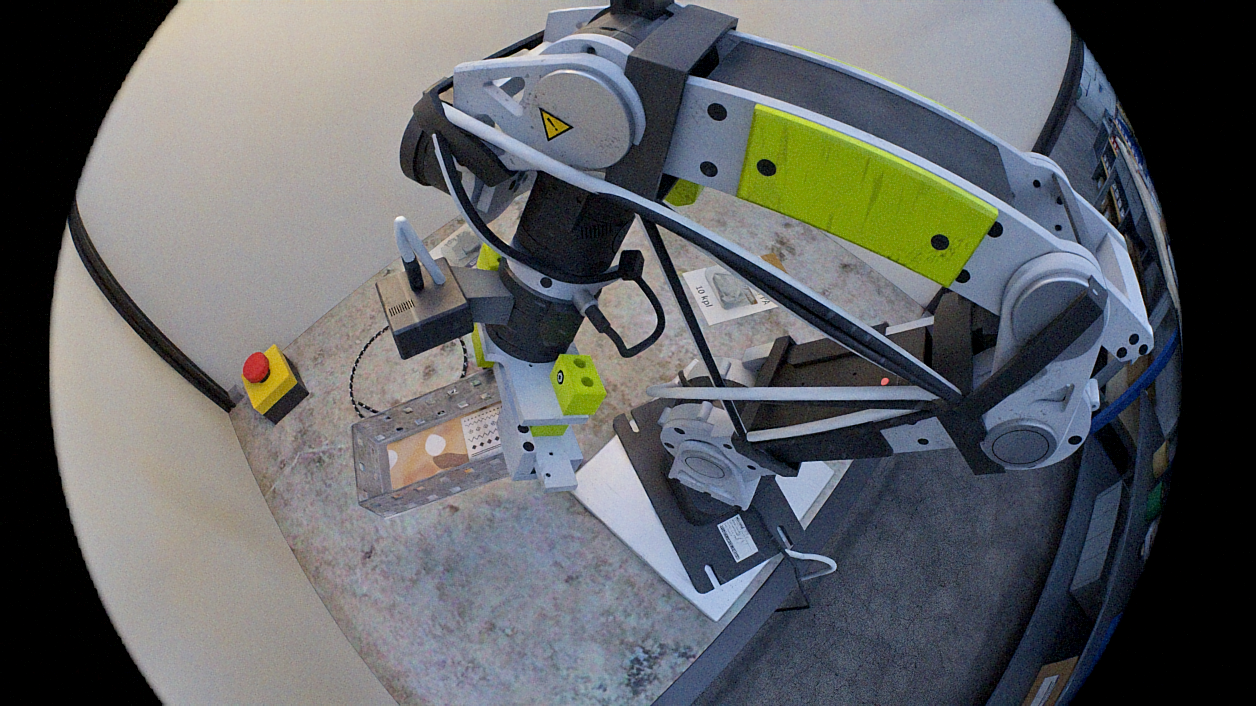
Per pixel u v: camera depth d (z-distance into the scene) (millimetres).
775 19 497
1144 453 684
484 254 318
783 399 209
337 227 547
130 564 155
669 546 460
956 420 177
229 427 507
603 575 456
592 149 161
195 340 447
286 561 414
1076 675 423
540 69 143
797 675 978
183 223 355
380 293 229
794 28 488
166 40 183
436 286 235
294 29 324
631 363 579
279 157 417
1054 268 102
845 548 1145
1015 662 771
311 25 336
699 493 413
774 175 141
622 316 613
